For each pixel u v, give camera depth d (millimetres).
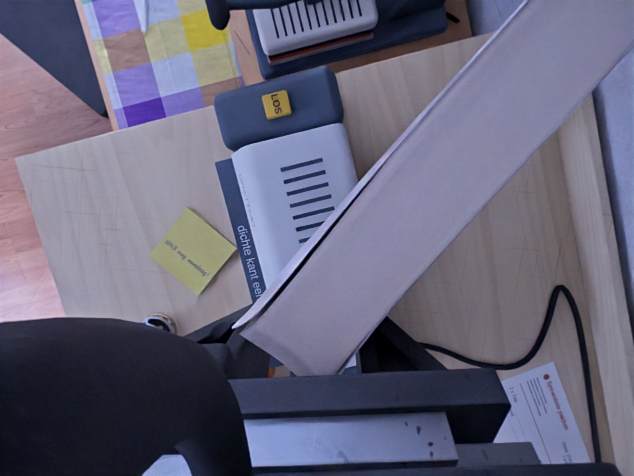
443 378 67
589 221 383
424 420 64
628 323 375
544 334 416
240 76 553
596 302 402
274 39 452
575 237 412
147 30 544
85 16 549
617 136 350
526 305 421
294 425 65
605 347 405
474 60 78
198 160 410
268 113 324
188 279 418
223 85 555
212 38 548
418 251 82
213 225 417
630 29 75
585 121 356
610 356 401
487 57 78
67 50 894
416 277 83
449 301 422
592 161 359
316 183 340
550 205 408
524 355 427
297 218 341
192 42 549
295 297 85
